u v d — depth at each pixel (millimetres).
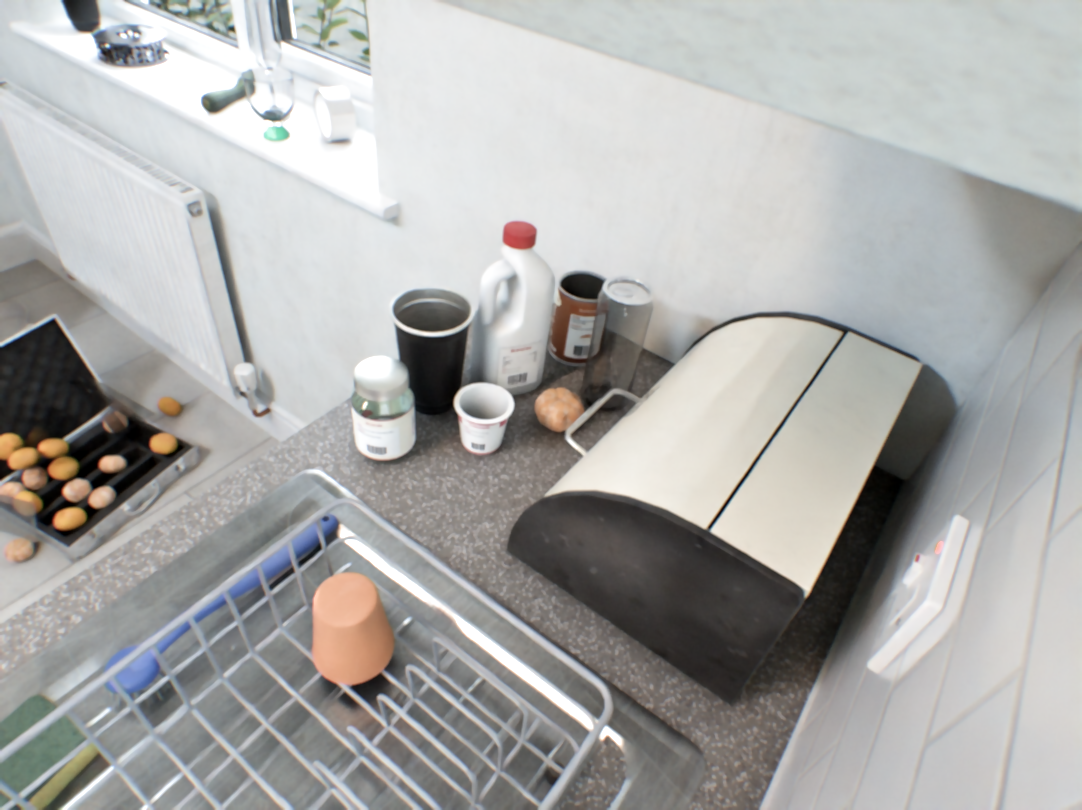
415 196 1127
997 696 256
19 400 1726
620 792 548
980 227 665
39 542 1657
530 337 826
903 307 749
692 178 820
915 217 696
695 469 582
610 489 581
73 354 1834
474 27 893
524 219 1012
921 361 767
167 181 1496
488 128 965
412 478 768
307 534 681
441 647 628
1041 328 569
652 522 545
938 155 159
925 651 376
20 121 1769
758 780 567
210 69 1532
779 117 725
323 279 1425
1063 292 563
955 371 750
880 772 334
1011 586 306
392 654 618
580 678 614
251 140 1280
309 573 669
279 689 583
